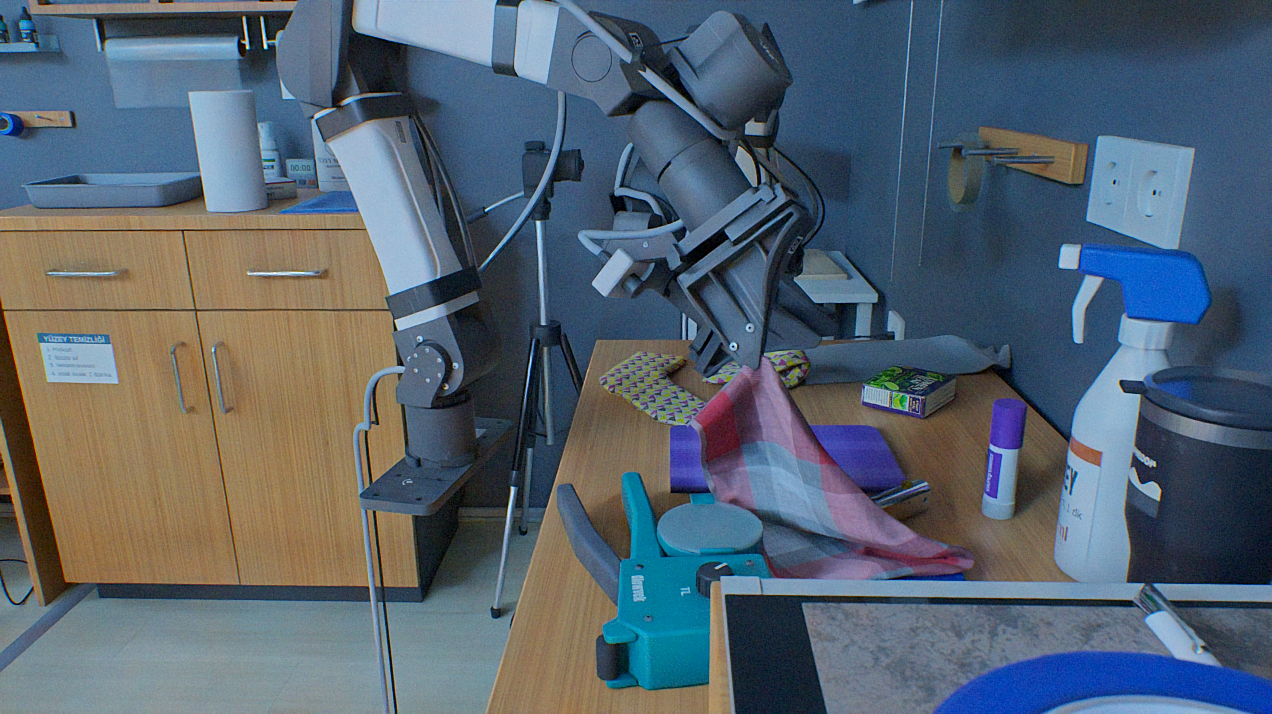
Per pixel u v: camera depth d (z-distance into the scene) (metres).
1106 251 0.605
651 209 0.919
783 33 2.072
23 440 2.021
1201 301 0.586
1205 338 0.707
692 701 0.538
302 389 1.869
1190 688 0.194
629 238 0.728
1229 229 0.677
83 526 1.989
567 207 2.213
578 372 2.044
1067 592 0.374
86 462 1.941
